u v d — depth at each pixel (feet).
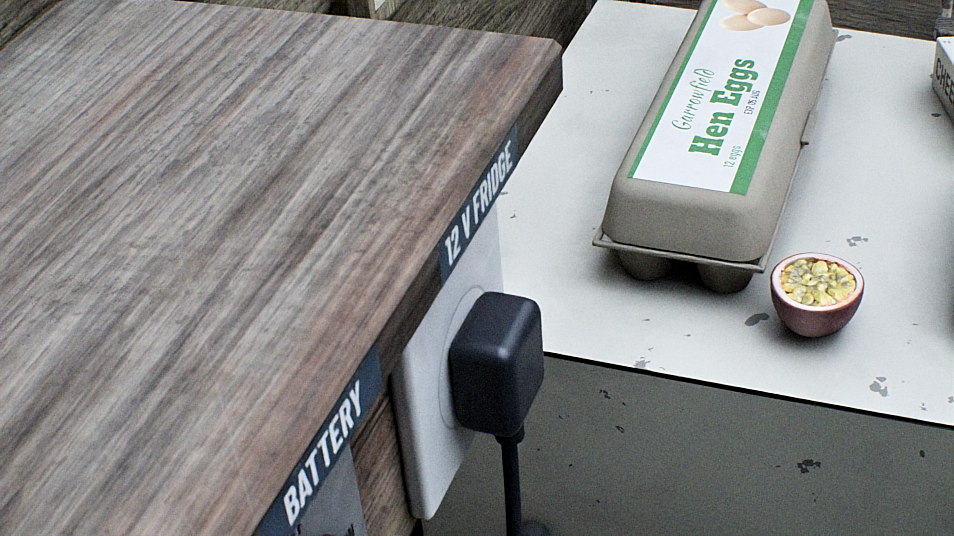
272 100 1.571
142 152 1.506
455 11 3.478
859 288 2.564
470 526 3.060
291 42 1.679
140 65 1.668
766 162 2.710
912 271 2.762
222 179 1.449
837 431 2.508
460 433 1.622
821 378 2.537
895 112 3.239
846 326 2.646
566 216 3.003
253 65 1.641
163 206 1.418
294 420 1.150
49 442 1.149
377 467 1.475
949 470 2.465
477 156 1.445
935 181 3.004
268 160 1.471
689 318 2.704
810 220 2.925
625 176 2.704
